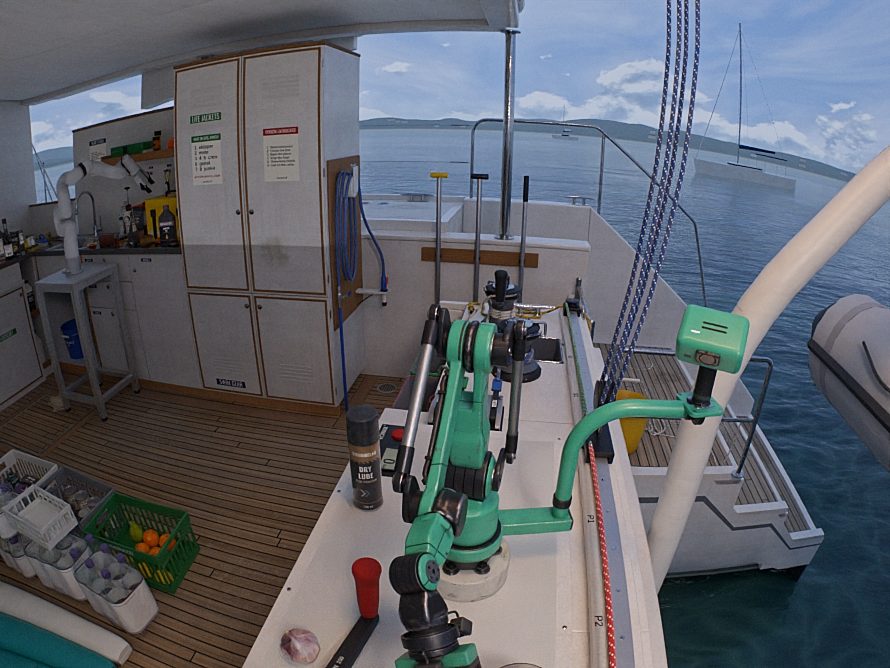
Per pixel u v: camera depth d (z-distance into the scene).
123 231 3.117
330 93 2.280
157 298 2.728
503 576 0.751
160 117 2.859
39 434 2.364
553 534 0.875
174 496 2.089
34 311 2.866
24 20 1.371
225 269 2.589
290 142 2.295
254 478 2.278
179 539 1.654
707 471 2.276
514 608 0.719
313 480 2.297
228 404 2.895
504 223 2.881
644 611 0.739
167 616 1.453
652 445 2.580
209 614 1.507
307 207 2.401
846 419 1.282
